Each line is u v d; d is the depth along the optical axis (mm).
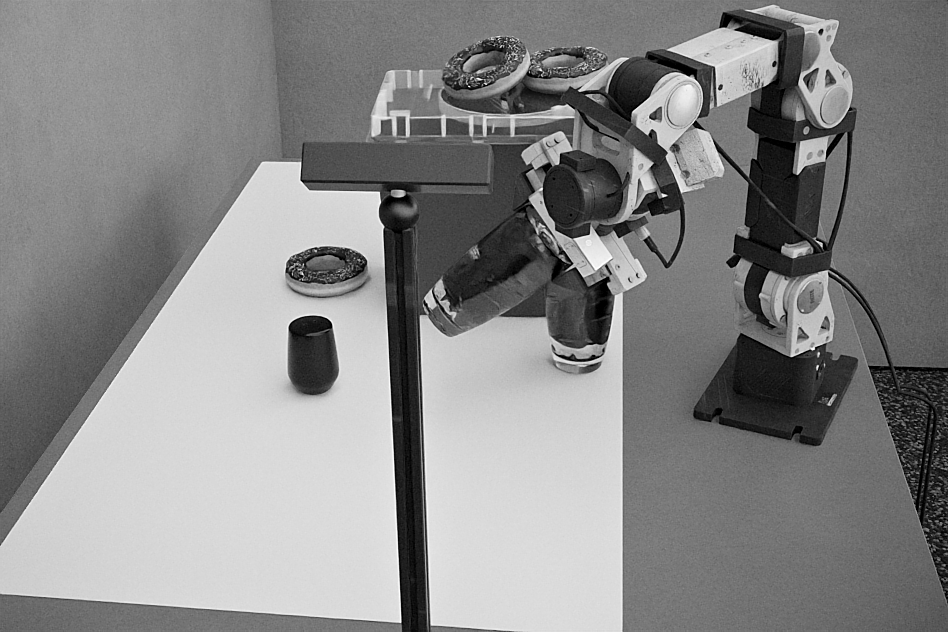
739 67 1188
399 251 909
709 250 1756
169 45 2200
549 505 1253
